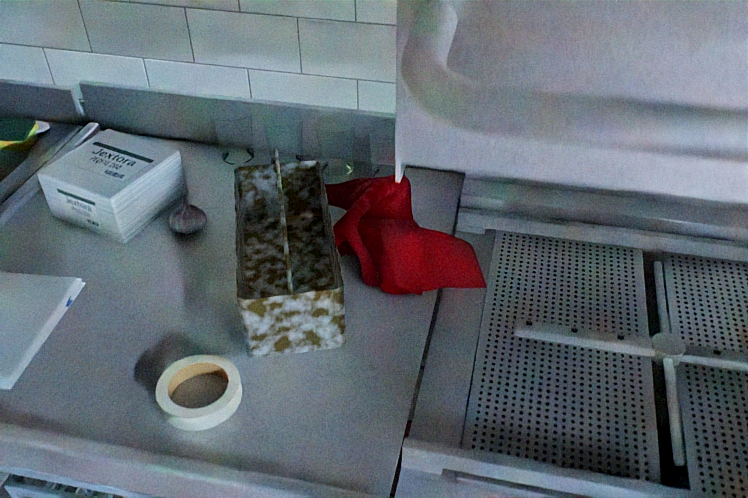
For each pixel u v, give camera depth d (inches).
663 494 32.52
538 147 19.40
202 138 55.56
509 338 41.86
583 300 44.26
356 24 47.72
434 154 20.24
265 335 37.73
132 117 55.78
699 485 34.54
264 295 42.45
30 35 53.87
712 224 46.30
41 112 57.55
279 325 37.45
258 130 53.95
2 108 58.17
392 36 47.68
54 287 43.00
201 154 54.50
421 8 17.57
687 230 46.88
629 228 47.73
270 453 34.23
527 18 17.34
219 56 51.43
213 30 50.28
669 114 14.09
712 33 16.65
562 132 14.52
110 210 44.69
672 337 40.12
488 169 20.16
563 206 47.87
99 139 49.33
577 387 39.07
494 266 46.73
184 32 50.91
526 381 39.40
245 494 32.51
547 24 17.32
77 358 38.89
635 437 36.61
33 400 36.75
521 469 33.52
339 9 47.32
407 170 52.70
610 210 47.50
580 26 17.18
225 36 50.36
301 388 37.21
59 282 43.34
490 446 36.22
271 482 32.24
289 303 36.60
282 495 31.92
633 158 19.00
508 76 18.34
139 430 35.29
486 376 39.68
